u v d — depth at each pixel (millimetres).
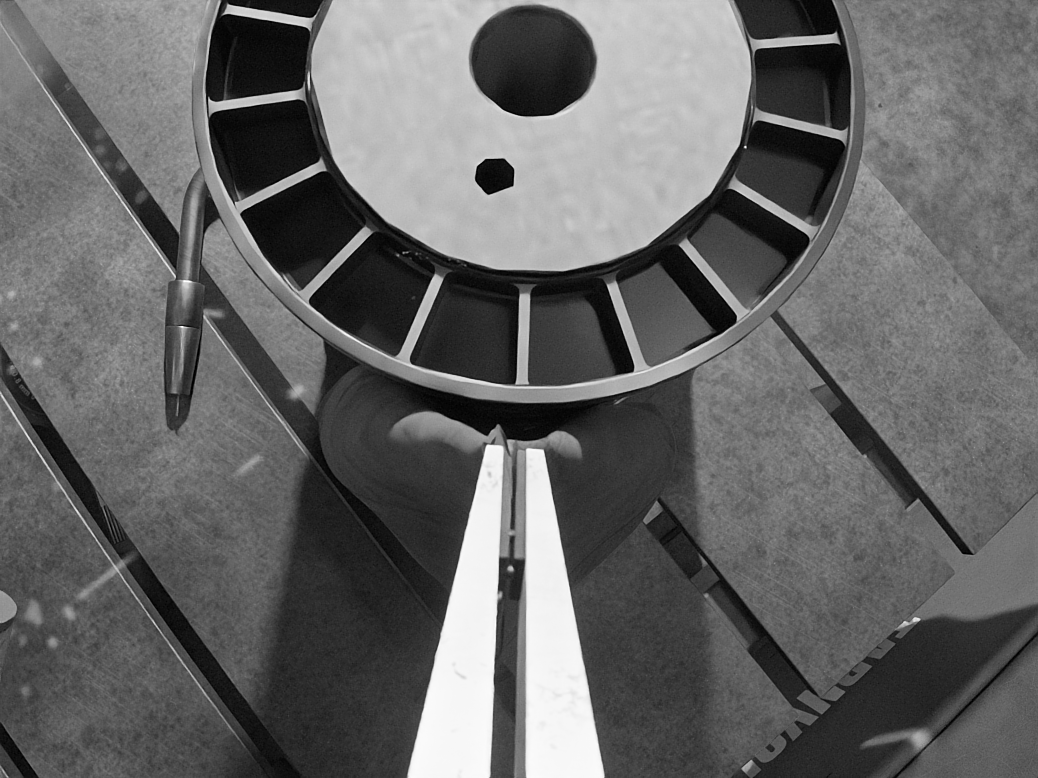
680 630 399
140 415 406
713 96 223
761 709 394
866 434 461
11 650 385
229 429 407
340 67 221
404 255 227
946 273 433
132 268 418
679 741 391
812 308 427
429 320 220
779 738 605
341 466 275
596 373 225
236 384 410
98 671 386
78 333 411
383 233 217
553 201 217
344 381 322
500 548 138
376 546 401
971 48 1398
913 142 1364
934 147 1364
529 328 227
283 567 397
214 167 215
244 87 235
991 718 481
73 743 380
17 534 394
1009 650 492
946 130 1370
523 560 136
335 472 293
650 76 223
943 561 409
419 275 228
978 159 1364
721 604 414
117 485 400
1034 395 424
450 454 181
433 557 303
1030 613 500
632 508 307
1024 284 1332
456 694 107
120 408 406
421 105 220
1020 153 1370
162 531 398
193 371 403
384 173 216
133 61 436
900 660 574
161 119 431
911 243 435
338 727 386
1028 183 1361
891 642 607
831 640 401
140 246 419
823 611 403
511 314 227
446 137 218
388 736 387
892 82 1380
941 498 414
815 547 408
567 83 259
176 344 395
